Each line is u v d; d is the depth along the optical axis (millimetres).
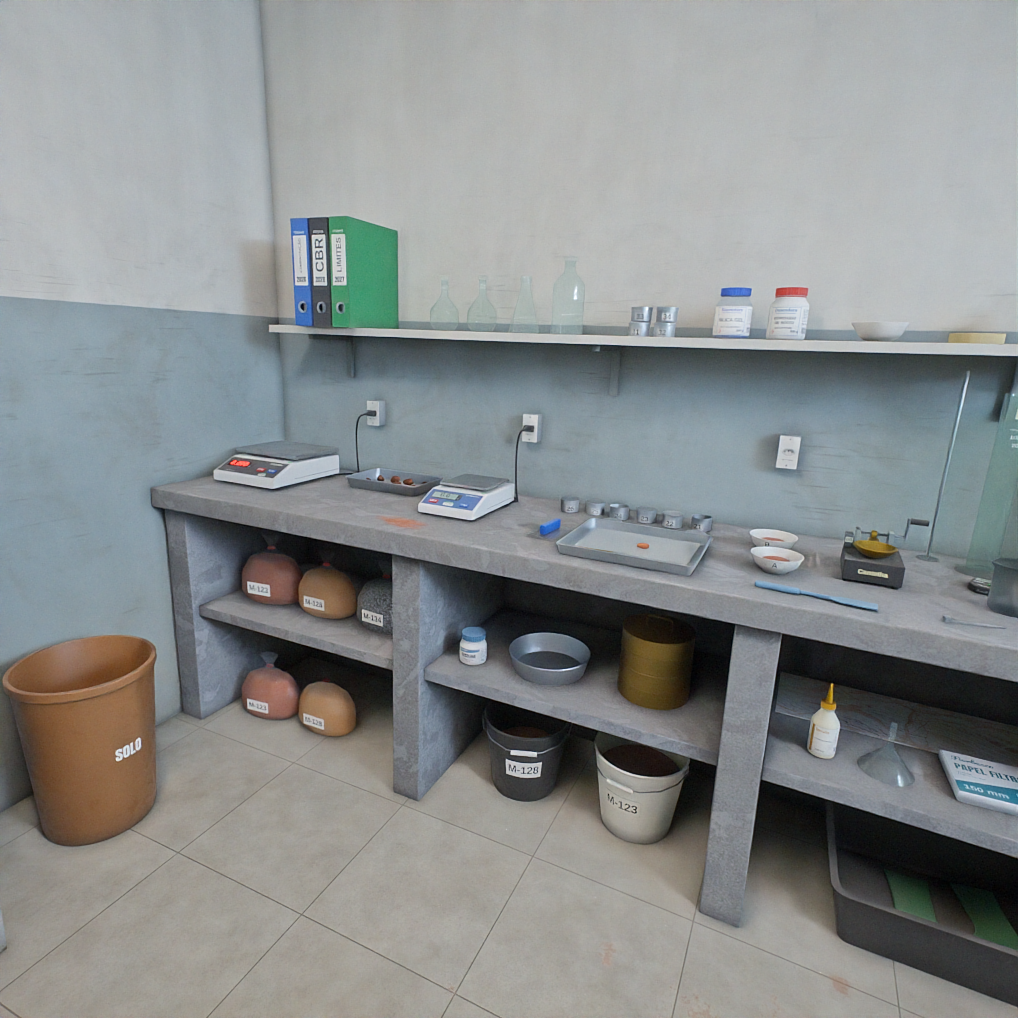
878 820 1931
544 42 2022
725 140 1866
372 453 2640
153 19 2089
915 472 1836
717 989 1533
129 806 1927
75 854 1856
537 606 2419
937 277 1724
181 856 1855
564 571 1648
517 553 1709
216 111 2323
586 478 2261
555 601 2382
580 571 1629
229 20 2326
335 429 2696
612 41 1940
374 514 2036
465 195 2235
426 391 2467
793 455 1919
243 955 1572
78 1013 1441
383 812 2041
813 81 1752
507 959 1580
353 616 2344
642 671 1802
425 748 2079
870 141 1726
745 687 1545
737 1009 1491
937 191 1688
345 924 1658
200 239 2329
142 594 2317
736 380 1984
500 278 2243
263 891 1747
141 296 2163
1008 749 1707
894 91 1685
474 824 2004
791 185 1820
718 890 1691
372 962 1562
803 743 1691
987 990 1551
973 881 1854
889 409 1830
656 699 1805
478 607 2287
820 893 1812
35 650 2023
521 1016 1454
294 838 1928
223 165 2374
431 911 1701
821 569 1675
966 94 1628
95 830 1879
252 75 2437
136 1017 1434
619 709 1809
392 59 2247
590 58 1975
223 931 1632
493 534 1870
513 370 2294
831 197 1786
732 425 2016
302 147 2476
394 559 1923
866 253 1778
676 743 1681
